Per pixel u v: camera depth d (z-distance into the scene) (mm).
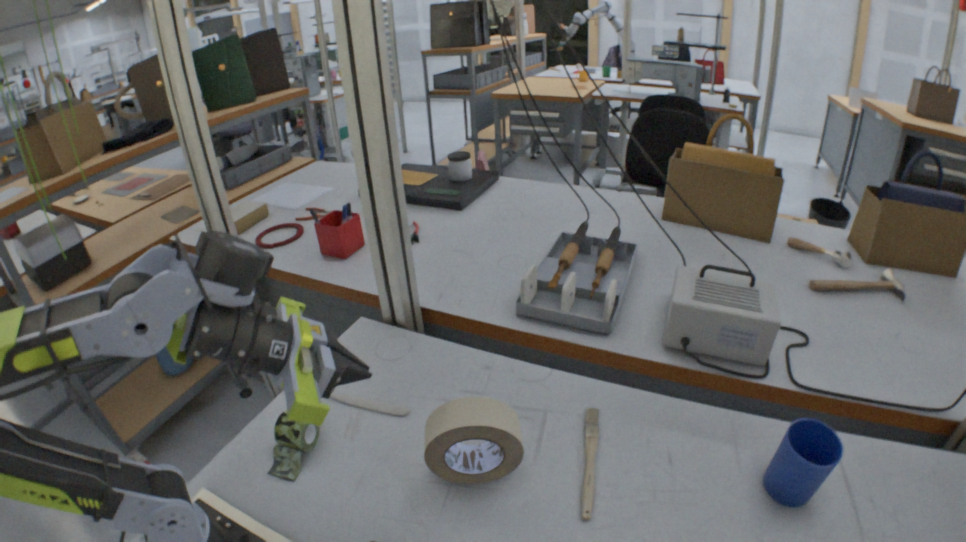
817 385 684
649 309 922
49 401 1722
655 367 795
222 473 620
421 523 554
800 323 833
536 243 1197
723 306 735
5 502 1210
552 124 3173
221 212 1111
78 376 1191
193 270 339
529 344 902
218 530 481
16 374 259
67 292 1132
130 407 1538
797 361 741
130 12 8892
